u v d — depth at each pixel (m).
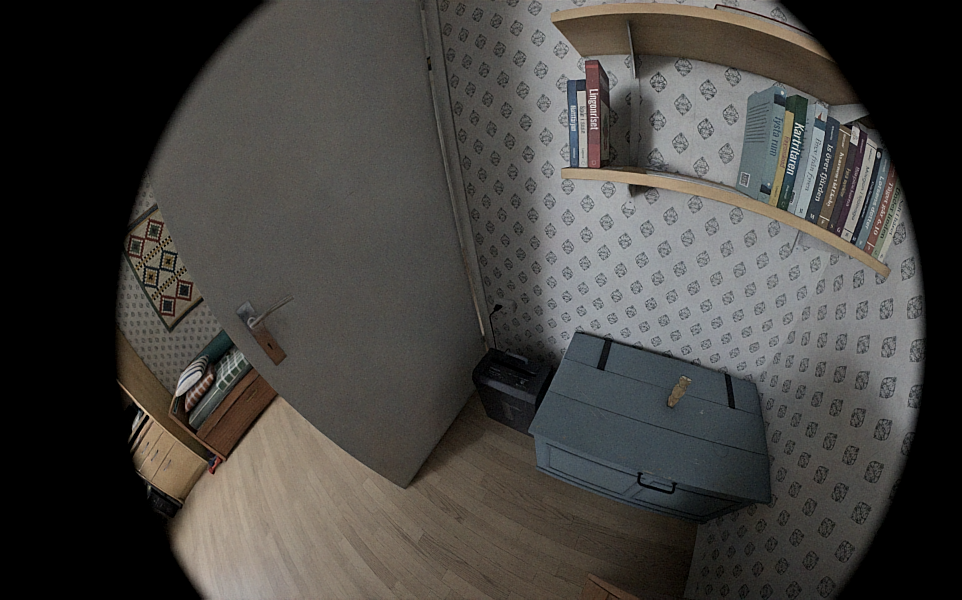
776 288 0.457
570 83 0.306
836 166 0.120
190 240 0.155
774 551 0.242
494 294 1.096
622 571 0.617
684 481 0.475
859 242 0.142
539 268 0.887
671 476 0.495
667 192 0.510
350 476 0.974
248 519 0.621
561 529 0.789
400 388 0.834
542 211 0.734
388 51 0.360
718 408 0.604
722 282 0.561
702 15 0.108
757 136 0.223
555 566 0.677
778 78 0.149
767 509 0.350
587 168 0.400
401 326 0.783
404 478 0.923
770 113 0.162
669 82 0.325
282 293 0.390
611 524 0.771
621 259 0.706
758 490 0.380
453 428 1.199
